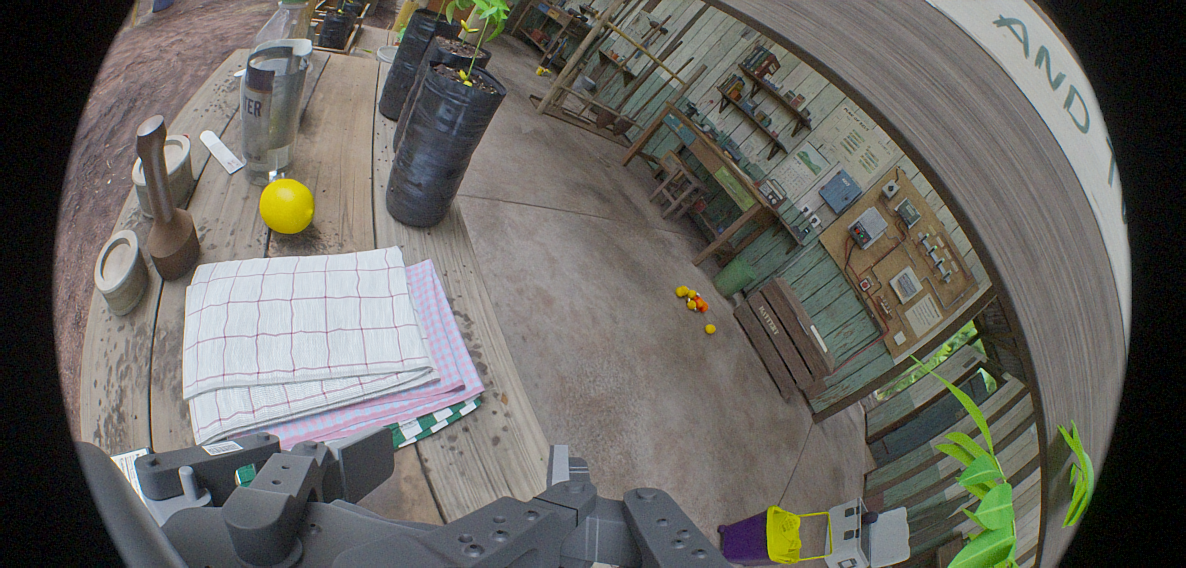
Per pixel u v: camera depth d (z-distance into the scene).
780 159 2.513
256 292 0.171
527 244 1.470
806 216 2.385
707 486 1.213
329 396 0.181
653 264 2.115
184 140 0.128
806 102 2.250
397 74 0.386
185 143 0.129
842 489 2.018
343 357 0.201
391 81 0.393
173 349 0.106
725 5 0.158
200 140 0.177
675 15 3.061
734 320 2.424
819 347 2.013
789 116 2.390
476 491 0.232
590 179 2.351
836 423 2.770
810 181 2.338
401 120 0.368
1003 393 1.304
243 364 0.140
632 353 1.455
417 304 0.283
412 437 0.223
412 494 0.199
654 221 2.606
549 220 1.695
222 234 0.181
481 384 0.270
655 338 1.632
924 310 1.662
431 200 0.330
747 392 1.894
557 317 1.311
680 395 1.478
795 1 0.124
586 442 1.033
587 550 0.067
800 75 2.233
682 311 1.976
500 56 3.263
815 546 1.356
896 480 1.984
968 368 2.279
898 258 1.819
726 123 2.841
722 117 2.865
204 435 0.098
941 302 1.542
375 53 0.841
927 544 1.266
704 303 2.089
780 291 2.169
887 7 0.083
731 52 2.677
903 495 1.700
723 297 2.557
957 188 0.083
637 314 1.662
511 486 0.253
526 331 1.173
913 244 1.715
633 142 3.668
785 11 0.130
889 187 1.769
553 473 0.088
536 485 0.267
